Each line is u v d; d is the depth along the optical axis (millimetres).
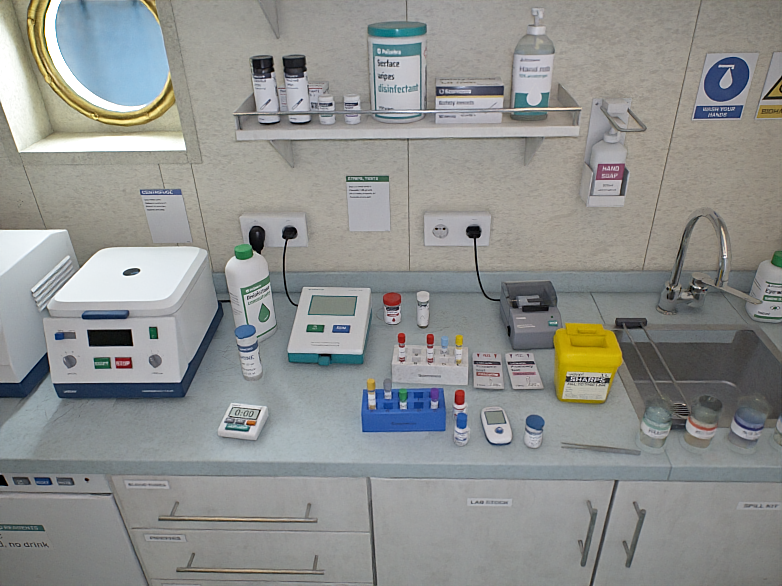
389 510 1173
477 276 1464
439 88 1170
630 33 1279
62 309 1205
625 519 1163
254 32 1304
